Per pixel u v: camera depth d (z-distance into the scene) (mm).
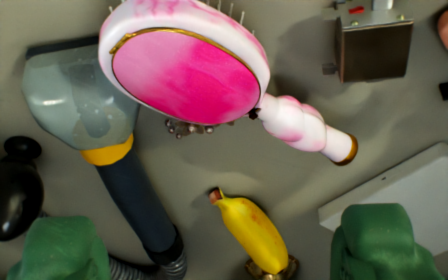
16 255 642
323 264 676
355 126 486
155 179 538
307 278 703
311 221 601
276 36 409
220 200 544
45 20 393
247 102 377
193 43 332
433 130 493
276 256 549
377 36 372
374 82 423
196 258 657
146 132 486
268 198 567
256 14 393
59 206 569
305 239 630
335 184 551
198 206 575
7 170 452
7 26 396
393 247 130
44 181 536
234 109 380
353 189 555
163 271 615
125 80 351
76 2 382
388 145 507
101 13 390
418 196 538
